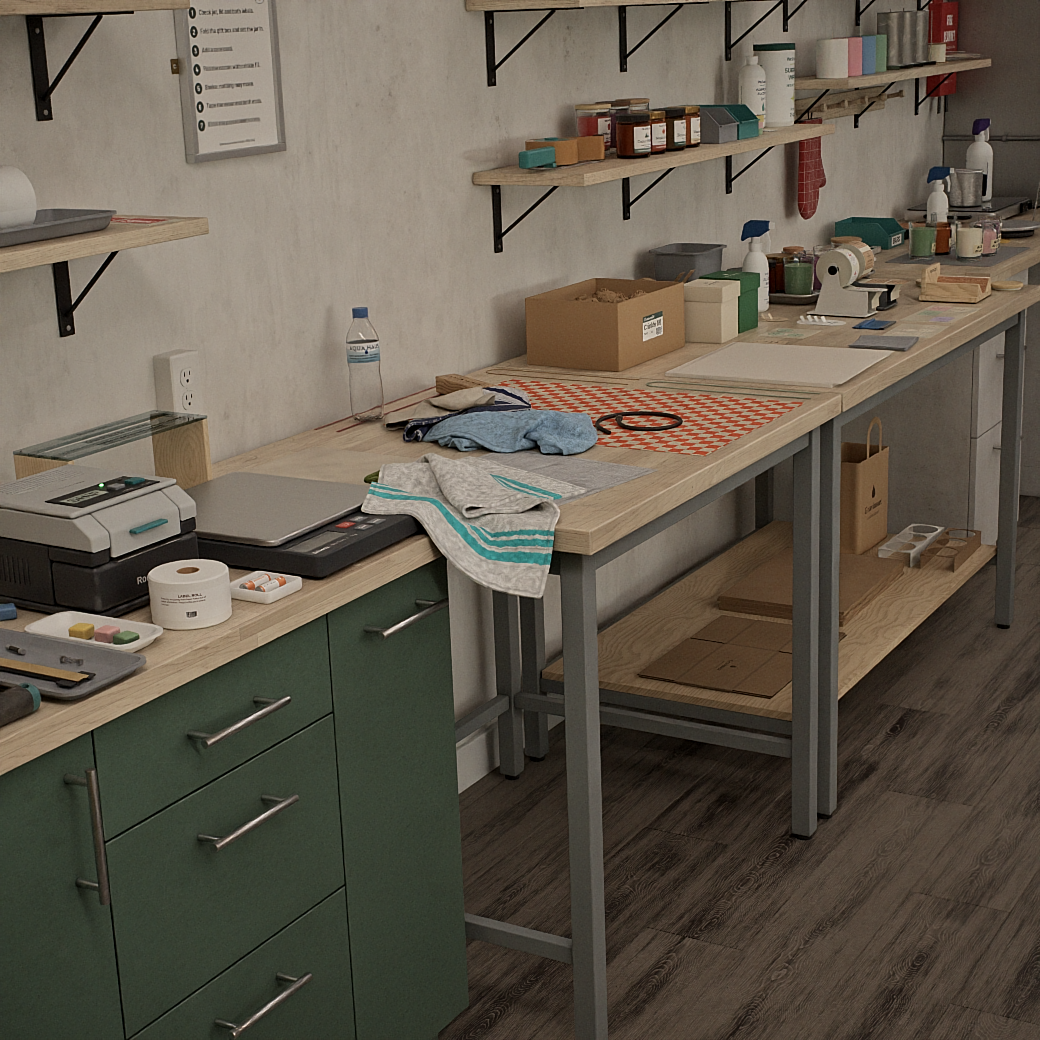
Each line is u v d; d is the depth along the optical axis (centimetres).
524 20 382.7
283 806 232.9
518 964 321.1
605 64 415.2
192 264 300.5
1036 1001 303.2
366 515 258.7
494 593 386.4
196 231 267.1
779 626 420.2
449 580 380.9
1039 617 487.3
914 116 602.2
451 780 276.9
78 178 276.0
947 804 377.7
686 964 319.0
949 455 498.6
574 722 273.7
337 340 337.7
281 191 318.6
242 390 315.3
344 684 249.4
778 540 489.1
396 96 345.5
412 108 350.6
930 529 506.9
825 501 354.3
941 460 500.2
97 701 204.1
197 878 226.3
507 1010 306.5
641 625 426.7
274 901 240.8
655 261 434.0
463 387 347.4
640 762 404.2
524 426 308.3
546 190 398.3
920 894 340.5
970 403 491.9
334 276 334.7
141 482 237.5
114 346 286.7
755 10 483.4
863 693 439.1
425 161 356.4
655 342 382.7
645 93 433.9
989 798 379.7
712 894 343.5
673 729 373.3
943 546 464.8
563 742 416.8
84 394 282.1
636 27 426.3
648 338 379.7
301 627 239.4
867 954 320.0
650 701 387.5
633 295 397.9
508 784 395.4
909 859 354.4
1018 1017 298.7
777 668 394.1
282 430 326.2
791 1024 299.2
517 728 394.6
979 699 432.7
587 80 408.8
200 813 225.4
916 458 503.7
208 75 297.2
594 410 336.0
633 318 373.1
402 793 265.3
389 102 343.8
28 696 197.4
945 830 366.1
